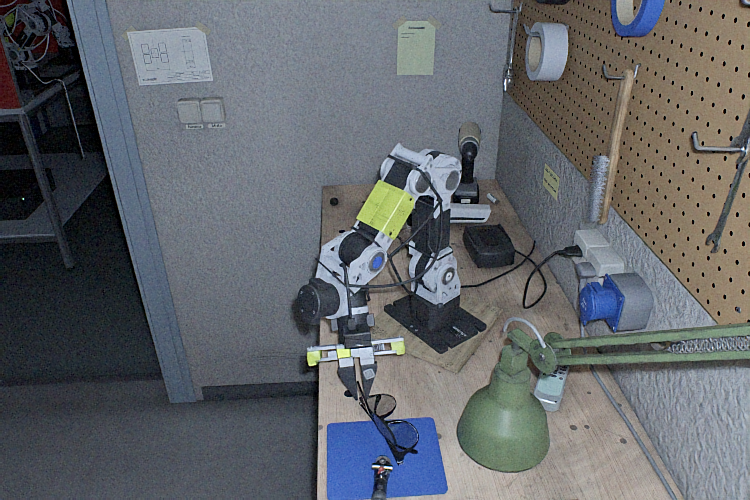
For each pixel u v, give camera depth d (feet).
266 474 6.495
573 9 3.715
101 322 8.893
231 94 5.524
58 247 10.867
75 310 9.163
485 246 4.600
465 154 5.031
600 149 3.442
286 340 7.079
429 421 3.255
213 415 7.256
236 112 5.616
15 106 8.540
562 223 4.308
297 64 5.424
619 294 3.080
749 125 2.048
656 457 3.021
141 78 5.379
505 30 5.387
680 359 1.919
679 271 2.673
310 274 6.617
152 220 6.098
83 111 16.709
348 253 3.160
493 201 5.558
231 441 6.901
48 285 9.777
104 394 7.577
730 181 2.280
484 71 5.572
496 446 2.766
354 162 5.962
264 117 5.660
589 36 3.503
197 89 5.477
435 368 3.638
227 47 5.302
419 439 3.147
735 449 2.423
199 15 5.144
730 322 2.319
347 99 5.625
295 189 6.071
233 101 5.560
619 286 3.112
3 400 7.484
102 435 6.985
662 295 2.969
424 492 2.861
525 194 5.150
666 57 2.686
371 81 5.551
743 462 2.373
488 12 5.296
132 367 8.020
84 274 10.057
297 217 6.239
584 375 3.560
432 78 5.574
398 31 5.321
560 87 4.013
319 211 6.220
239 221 6.217
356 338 2.991
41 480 6.422
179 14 5.128
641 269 3.174
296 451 6.767
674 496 2.792
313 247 6.440
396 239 5.015
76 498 6.226
